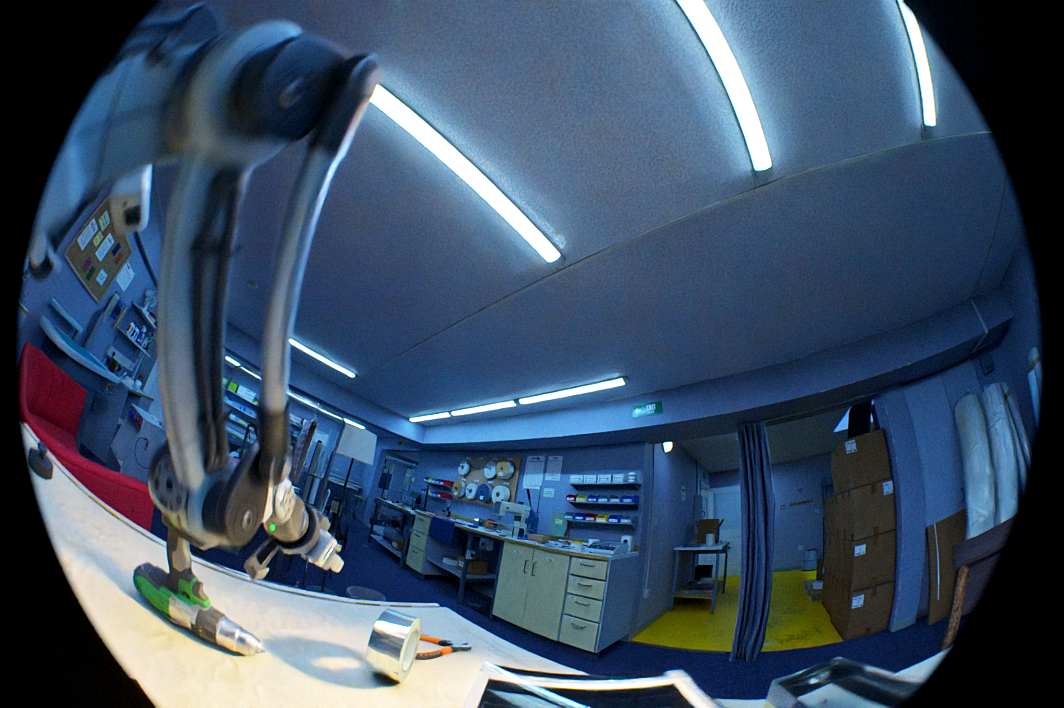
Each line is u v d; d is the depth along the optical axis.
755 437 1.937
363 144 0.966
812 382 1.572
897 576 0.559
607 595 1.702
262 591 0.315
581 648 1.507
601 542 2.104
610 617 1.665
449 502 3.811
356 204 1.254
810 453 3.985
